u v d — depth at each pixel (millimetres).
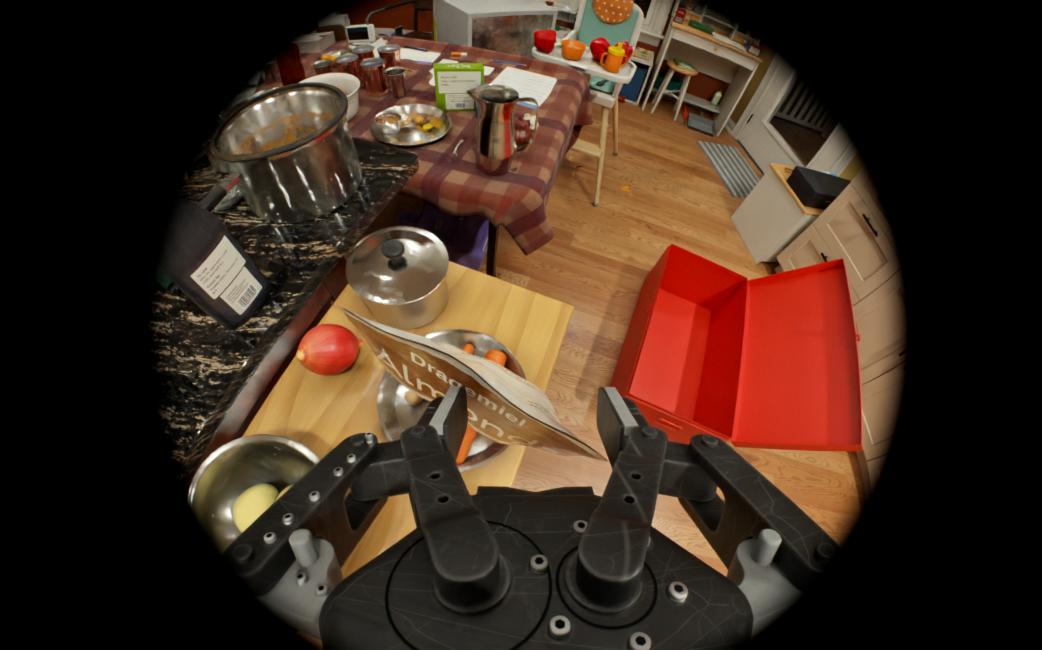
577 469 1262
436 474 82
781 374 1137
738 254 1954
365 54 977
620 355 1495
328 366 401
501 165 834
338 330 413
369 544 360
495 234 1074
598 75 1287
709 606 52
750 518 75
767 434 1050
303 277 470
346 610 51
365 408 433
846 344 1012
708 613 51
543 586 58
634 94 2646
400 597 55
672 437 1259
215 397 373
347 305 501
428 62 1164
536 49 1326
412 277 428
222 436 414
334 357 401
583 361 1481
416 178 828
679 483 103
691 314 1681
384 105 986
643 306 1472
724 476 86
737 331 1351
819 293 1199
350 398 437
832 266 1204
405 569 61
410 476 80
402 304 418
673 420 1133
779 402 1084
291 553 65
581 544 59
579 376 1445
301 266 479
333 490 81
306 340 392
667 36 2229
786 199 1660
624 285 1716
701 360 1559
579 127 1461
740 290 1475
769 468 1345
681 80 2661
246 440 319
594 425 1351
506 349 477
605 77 1285
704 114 2840
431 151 884
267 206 475
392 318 460
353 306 501
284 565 62
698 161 2399
